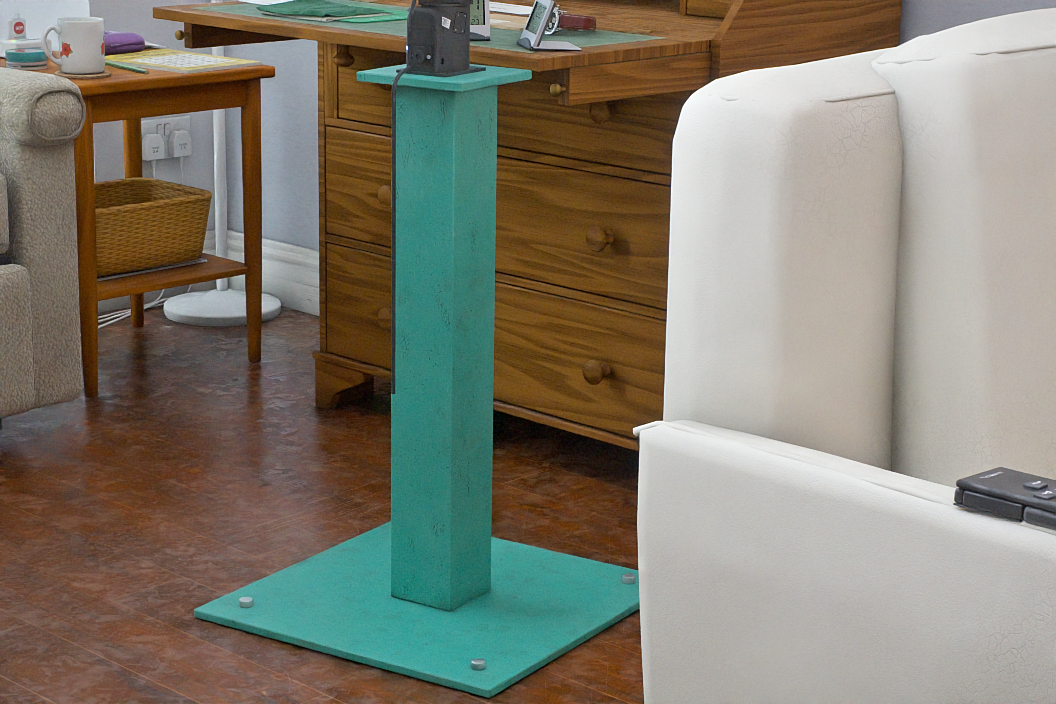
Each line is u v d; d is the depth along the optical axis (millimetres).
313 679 2768
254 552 3221
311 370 4224
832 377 1809
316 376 3964
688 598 1807
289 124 4645
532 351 3574
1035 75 1845
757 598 1752
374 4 3625
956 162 1801
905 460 1873
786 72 1789
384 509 3421
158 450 3703
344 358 3911
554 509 3435
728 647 1790
